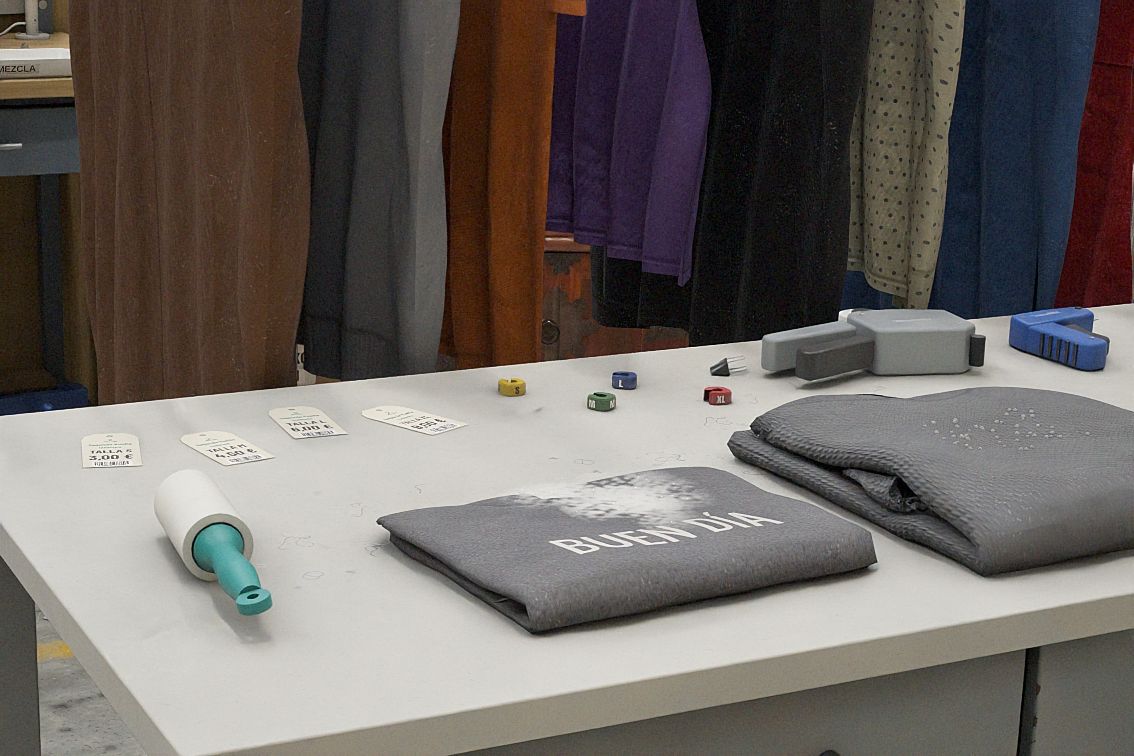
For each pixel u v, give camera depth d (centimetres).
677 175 218.8
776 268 229.2
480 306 224.8
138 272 220.7
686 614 143.7
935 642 143.1
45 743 332.9
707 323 240.9
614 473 172.7
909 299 234.9
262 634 138.1
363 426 183.2
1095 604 148.8
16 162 387.6
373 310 209.6
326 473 170.5
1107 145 250.2
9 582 179.7
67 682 355.6
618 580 141.4
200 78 197.9
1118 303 251.4
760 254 229.7
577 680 132.5
